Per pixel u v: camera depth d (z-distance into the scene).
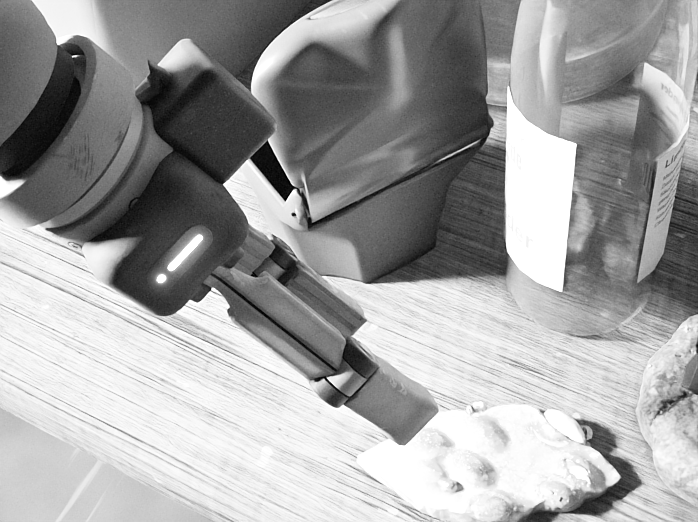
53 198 0.241
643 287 0.418
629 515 0.382
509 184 0.400
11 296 0.474
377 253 0.448
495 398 0.418
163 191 0.250
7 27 0.224
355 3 0.373
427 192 0.437
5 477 0.458
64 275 0.479
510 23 0.522
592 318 0.439
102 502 0.446
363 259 0.447
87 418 0.429
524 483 0.386
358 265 0.451
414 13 0.375
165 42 0.484
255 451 0.412
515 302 0.442
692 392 0.388
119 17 0.460
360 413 0.306
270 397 0.428
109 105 0.242
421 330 0.442
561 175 0.368
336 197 0.407
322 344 0.289
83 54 0.266
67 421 0.434
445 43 0.395
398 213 0.436
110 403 0.432
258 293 0.277
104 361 0.446
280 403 0.425
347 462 0.405
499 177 0.495
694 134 0.502
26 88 0.230
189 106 0.256
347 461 0.406
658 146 0.412
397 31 0.369
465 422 0.402
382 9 0.365
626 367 0.422
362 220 0.426
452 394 0.421
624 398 0.413
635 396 0.413
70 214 0.250
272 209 0.429
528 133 0.367
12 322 0.464
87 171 0.240
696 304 0.439
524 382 0.422
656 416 0.388
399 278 0.461
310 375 0.293
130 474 0.439
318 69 0.374
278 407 0.424
